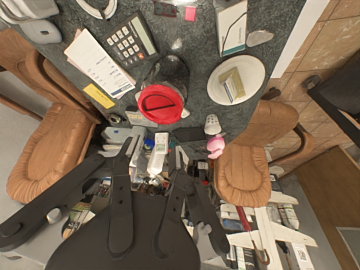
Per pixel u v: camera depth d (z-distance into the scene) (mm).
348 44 821
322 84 897
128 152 113
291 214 1266
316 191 1973
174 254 69
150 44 335
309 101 1202
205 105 513
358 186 1449
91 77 464
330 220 1758
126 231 62
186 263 68
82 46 376
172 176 127
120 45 353
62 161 750
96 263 55
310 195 2080
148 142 790
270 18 278
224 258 1306
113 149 853
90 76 461
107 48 379
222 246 83
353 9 696
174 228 73
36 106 1078
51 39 352
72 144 801
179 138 732
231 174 1100
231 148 1181
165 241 66
